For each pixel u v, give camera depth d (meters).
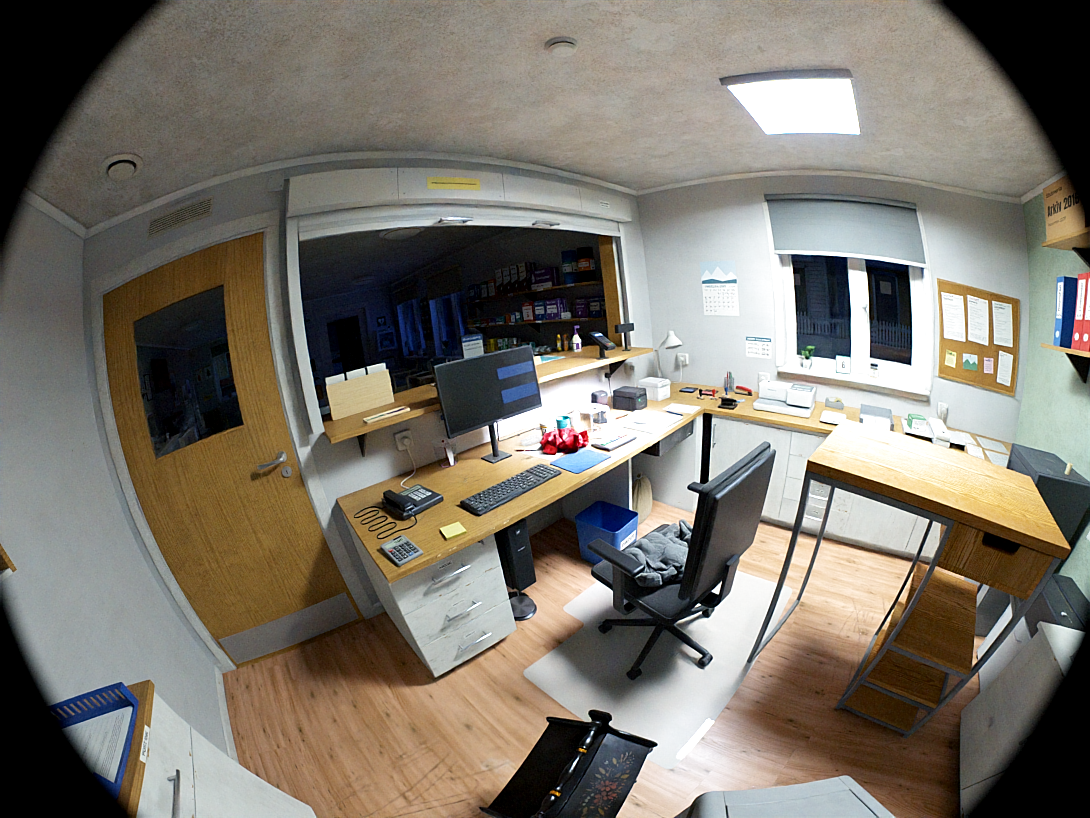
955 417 1.231
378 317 7.032
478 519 1.331
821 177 1.541
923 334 1.408
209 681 0.813
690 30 0.542
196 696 0.601
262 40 0.244
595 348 2.851
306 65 0.464
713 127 1.319
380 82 0.751
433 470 1.803
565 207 2.012
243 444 1.216
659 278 2.852
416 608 1.193
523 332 4.323
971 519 0.390
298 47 0.357
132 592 0.537
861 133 0.764
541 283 3.527
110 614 0.323
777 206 1.895
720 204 2.224
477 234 3.920
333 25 0.337
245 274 1.090
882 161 0.964
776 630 1.291
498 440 2.016
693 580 1.005
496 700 1.235
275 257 1.167
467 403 1.646
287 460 1.377
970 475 0.514
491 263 4.397
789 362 2.347
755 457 1.032
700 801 0.331
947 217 0.841
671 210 2.541
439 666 1.287
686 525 1.455
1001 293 0.647
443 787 0.777
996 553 0.281
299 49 0.369
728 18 0.415
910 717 0.416
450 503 1.464
